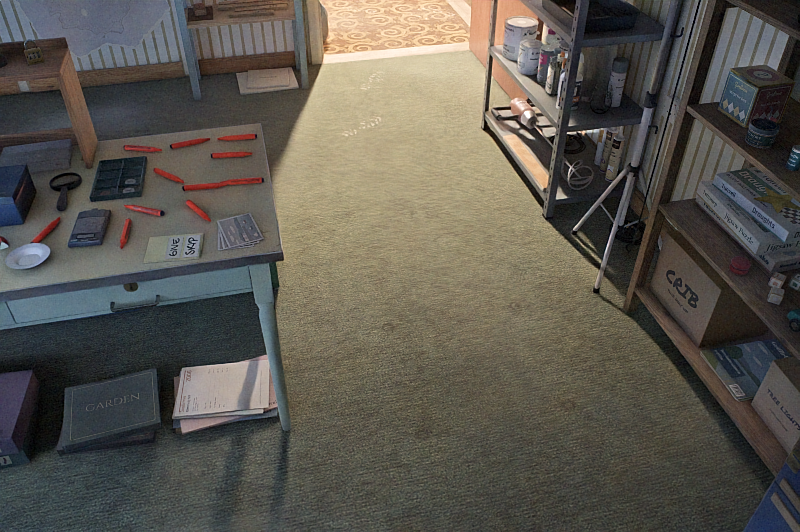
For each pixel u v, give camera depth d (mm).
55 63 1811
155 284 1692
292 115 3851
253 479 2030
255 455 2096
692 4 2521
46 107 3934
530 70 3164
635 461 2080
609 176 3116
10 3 3777
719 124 1950
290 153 3521
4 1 3764
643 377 2343
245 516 1936
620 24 2613
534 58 3128
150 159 2008
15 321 1666
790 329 1814
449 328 2528
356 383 2321
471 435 2156
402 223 3043
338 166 3421
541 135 3468
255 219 1771
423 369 2371
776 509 1687
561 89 2840
